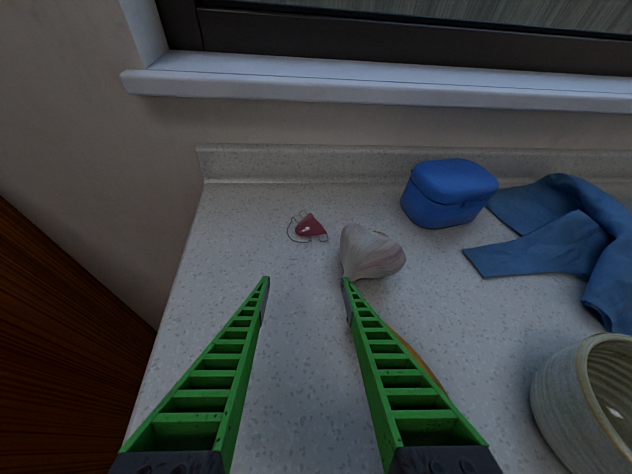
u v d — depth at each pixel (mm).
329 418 175
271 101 294
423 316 233
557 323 238
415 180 298
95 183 353
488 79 329
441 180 281
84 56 245
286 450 162
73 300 466
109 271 512
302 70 295
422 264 275
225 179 349
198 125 307
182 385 99
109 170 340
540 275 277
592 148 398
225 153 320
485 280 266
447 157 361
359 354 131
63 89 264
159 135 311
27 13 218
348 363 200
